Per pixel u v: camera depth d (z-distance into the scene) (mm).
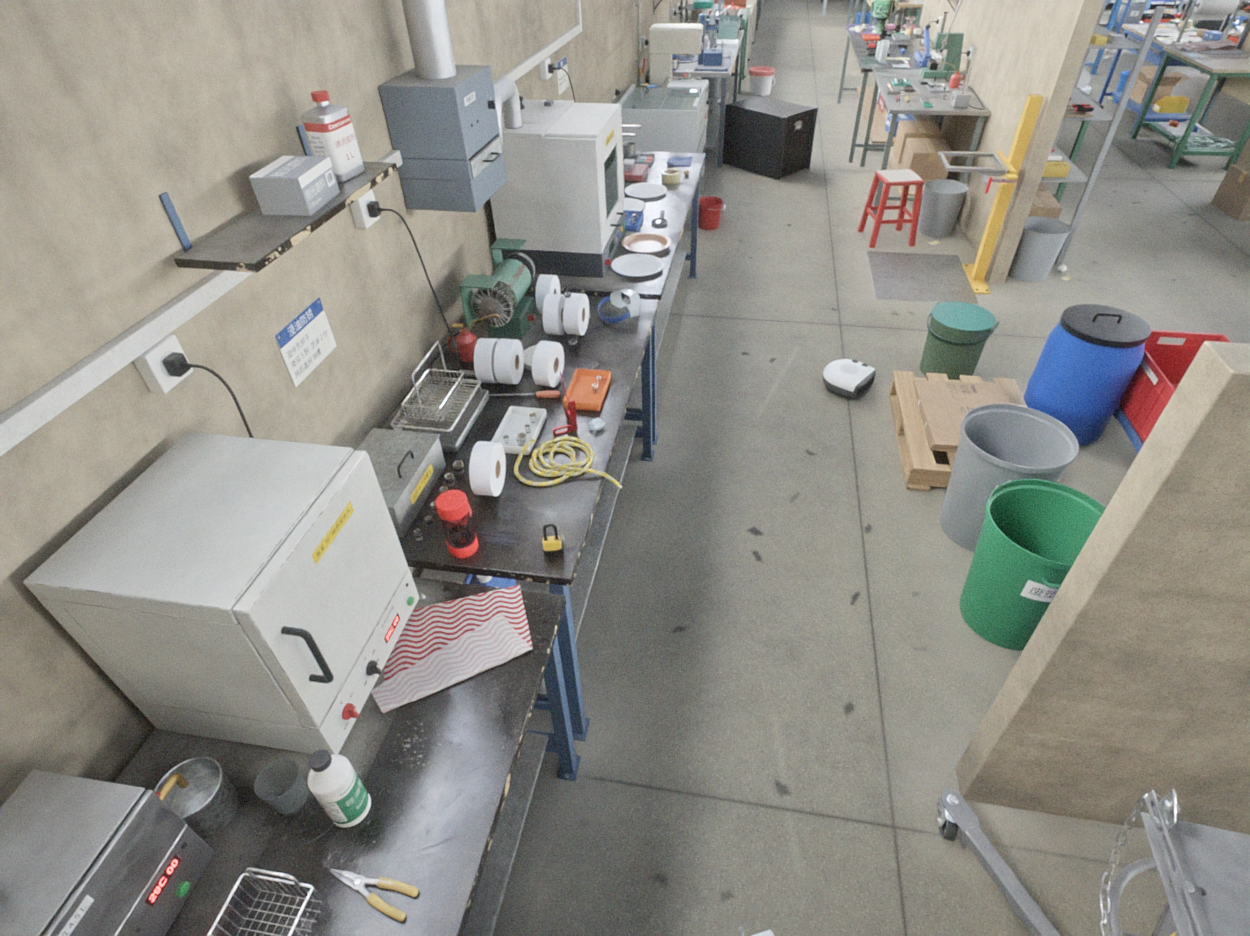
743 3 9161
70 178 1163
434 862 1213
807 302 4487
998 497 2390
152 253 1331
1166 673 1559
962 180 5286
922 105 5102
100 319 1238
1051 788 1939
